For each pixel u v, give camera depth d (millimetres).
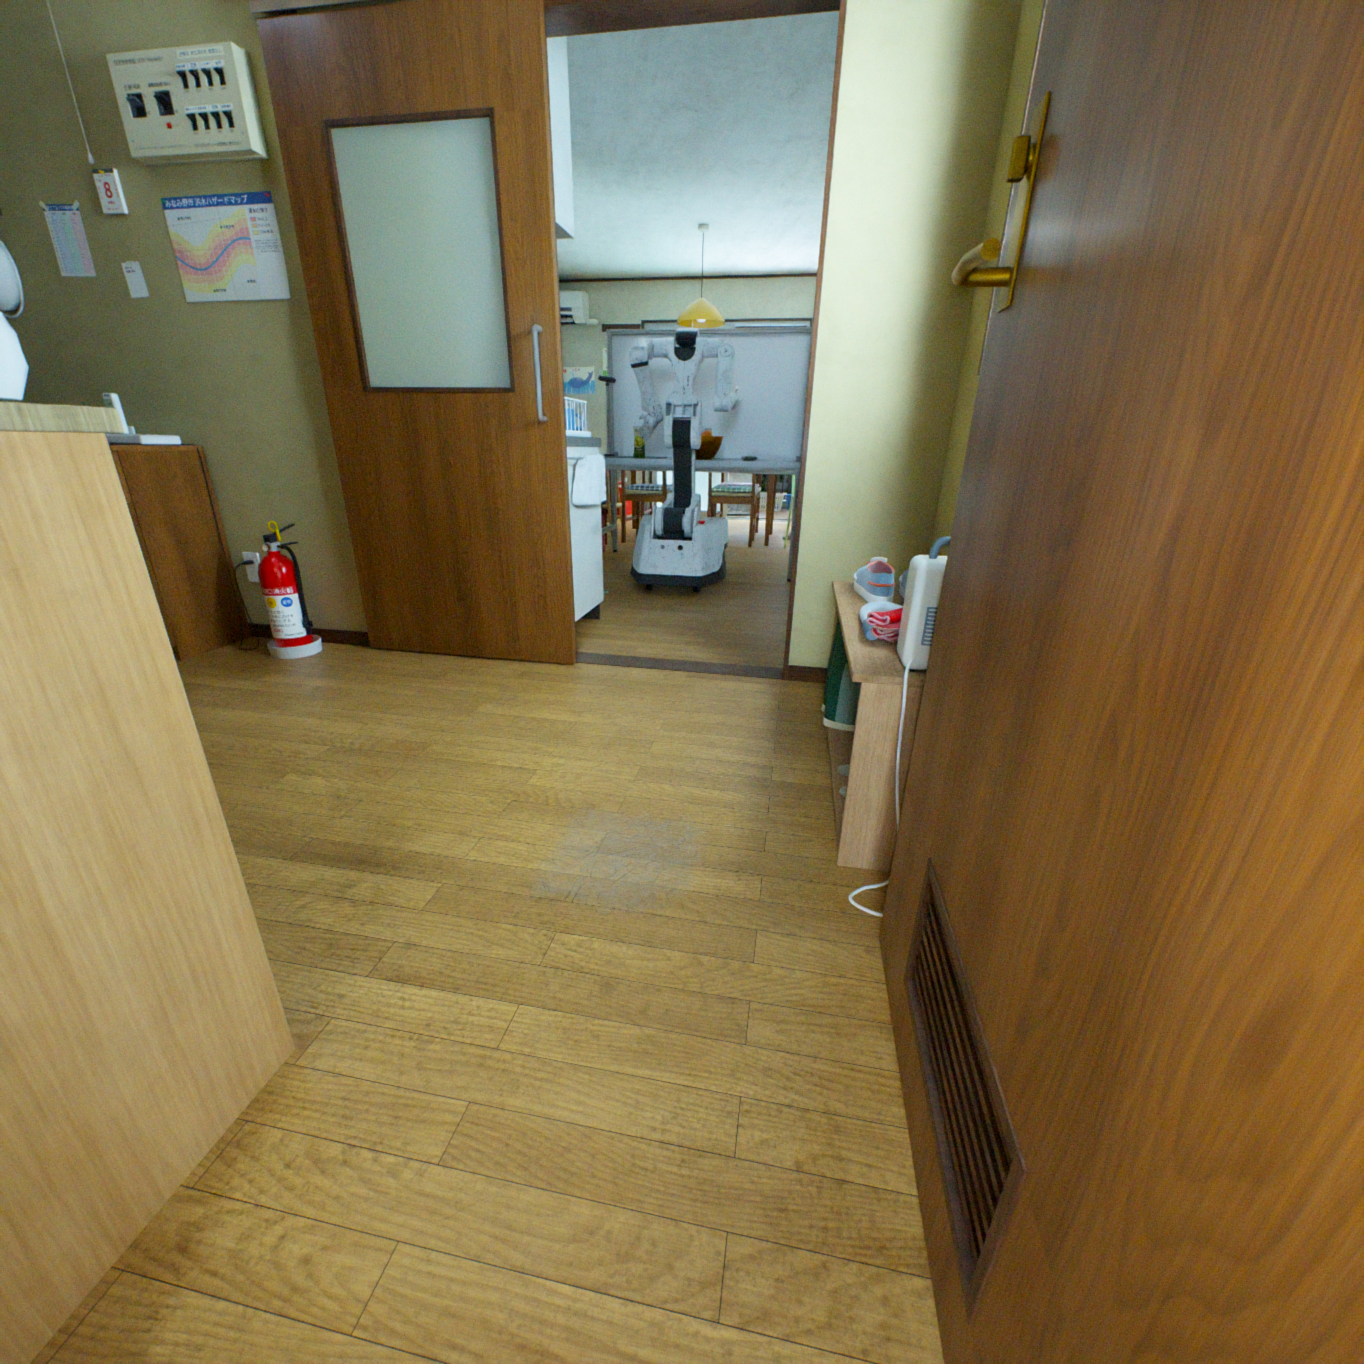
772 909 1129
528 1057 848
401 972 979
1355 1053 205
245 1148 733
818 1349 579
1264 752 255
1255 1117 244
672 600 3346
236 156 1917
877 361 1823
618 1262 638
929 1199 650
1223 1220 255
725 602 3326
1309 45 264
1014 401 600
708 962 1010
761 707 2000
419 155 1819
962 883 632
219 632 2446
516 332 1937
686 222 4722
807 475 1973
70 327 2249
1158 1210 295
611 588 3593
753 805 1454
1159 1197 295
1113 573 387
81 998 577
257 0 1730
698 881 1197
